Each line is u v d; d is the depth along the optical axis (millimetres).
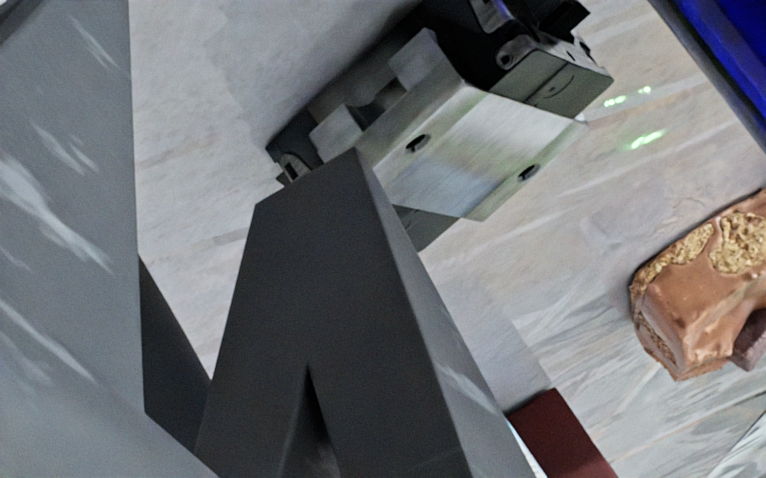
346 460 153
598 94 454
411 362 154
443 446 148
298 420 159
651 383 789
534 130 449
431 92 414
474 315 611
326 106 436
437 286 574
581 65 437
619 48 509
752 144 626
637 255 651
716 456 954
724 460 971
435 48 415
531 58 419
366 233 163
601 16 488
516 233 575
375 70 432
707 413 882
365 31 428
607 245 627
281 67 420
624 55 515
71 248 115
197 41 393
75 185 120
